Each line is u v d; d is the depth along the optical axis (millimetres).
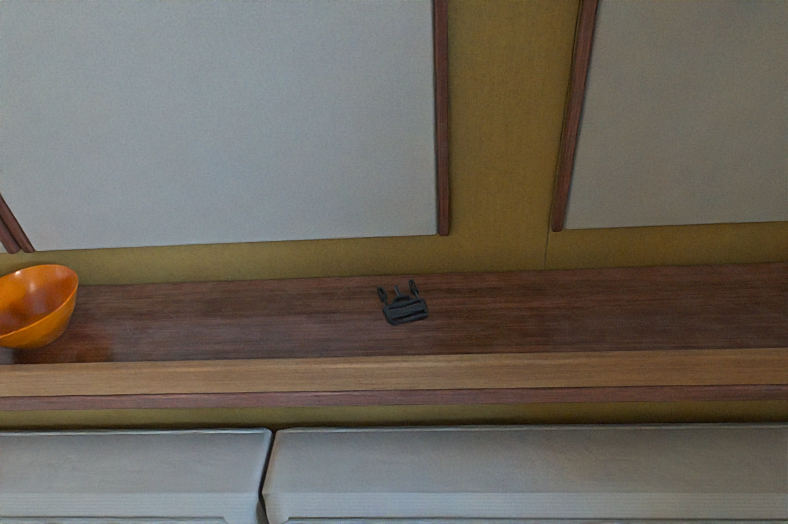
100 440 563
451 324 591
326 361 509
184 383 529
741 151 537
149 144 560
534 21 479
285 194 592
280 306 639
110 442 560
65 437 570
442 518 475
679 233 617
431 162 559
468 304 615
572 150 541
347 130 541
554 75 509
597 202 581
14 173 589
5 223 644
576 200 581
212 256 668
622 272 639
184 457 538
